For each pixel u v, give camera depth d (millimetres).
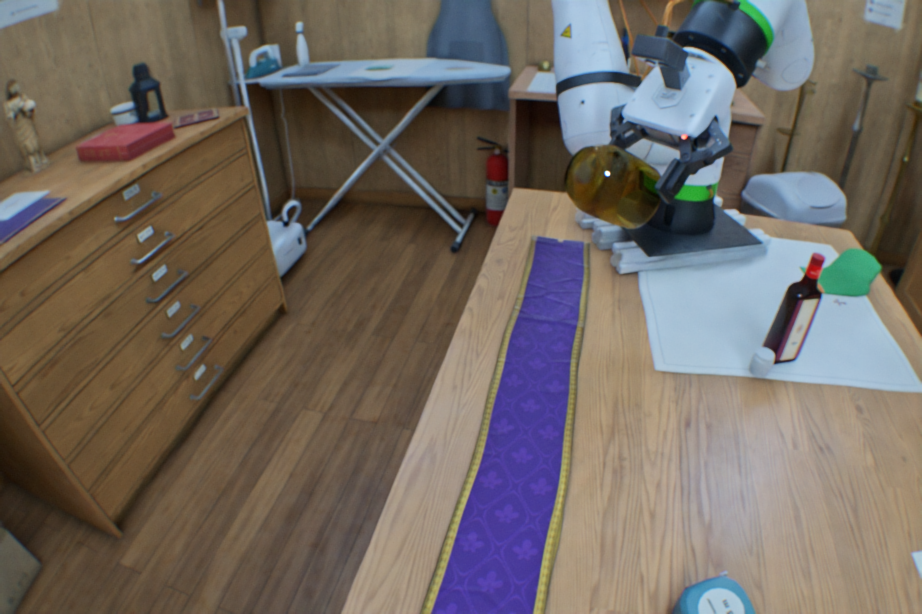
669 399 658
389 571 482
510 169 2279
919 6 1746
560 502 539
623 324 787
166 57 2026
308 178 3176
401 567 486
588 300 839
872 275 882
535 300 835
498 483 562
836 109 2186
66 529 1362
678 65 483
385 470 1606
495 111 2671
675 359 718
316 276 2521
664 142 567
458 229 2769
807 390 655
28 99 1408
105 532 1371
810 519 496
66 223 1094
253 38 2607
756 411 632
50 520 1380
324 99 2495
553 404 654
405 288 2417
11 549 1132
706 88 498
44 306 1073
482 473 573
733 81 506
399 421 1772
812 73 2127
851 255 943
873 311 794
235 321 1904
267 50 2531
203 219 1646
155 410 1511
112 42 1712
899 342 725
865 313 790
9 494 1439
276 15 2585
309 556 1360
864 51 1977
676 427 619
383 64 2450
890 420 596
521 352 736
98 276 1239
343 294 2391
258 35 2643
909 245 2448
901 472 526
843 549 460
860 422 600
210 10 2222
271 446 1681
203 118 1634
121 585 1236
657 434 612
